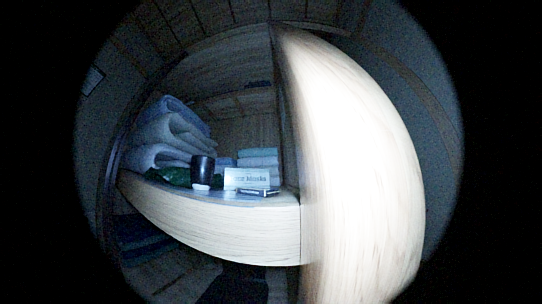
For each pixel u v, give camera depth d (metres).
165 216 0.104
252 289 0.253
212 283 0.241
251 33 0.500
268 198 0.173
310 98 0.060
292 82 0.096
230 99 0.936
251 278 0.341
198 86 0.984
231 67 0.840
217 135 1.164
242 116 1.175
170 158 0.590
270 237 0.092
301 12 0.488
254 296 0.200
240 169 0.360
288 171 0.403
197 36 0.638
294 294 0.110
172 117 0.455
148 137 0.409
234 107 1.059
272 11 0.507
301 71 0.069
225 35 0.482
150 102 0.719
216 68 0.816
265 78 1.019
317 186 0.054
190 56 0.597
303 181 0.087
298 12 0.494
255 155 0.684
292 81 0.095
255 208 0.107
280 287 0.273
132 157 0.325
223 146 1.097
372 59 0.384
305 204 0.077
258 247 0.087
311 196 0.063
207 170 0.249
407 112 0.255
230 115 1.191
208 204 0.112
